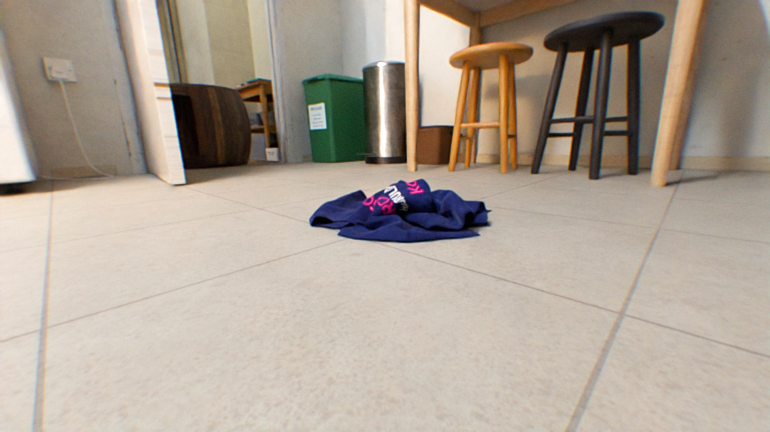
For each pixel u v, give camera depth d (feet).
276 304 0.842
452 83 5.735
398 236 1.321
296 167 5.646
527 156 5.008
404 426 0.473
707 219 1.572
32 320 0.792
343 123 6.527
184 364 0.619
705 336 0.666
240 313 0.801
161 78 3.132
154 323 0.765
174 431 0.474
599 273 0.984
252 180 3.768
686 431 0.454
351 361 0.616
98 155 4.771
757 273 0.957
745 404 0.497
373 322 0.747
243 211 2.027
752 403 0.498
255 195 2.652
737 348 0.626
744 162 3.435
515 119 4.249
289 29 6.595
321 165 5.995
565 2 4.184
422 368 0.592
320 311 0.802
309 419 0.489
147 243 1.403
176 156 3.319
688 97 3.516
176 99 6.586
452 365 0.598
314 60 7.112
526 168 4.424
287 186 3.163
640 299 0.822
